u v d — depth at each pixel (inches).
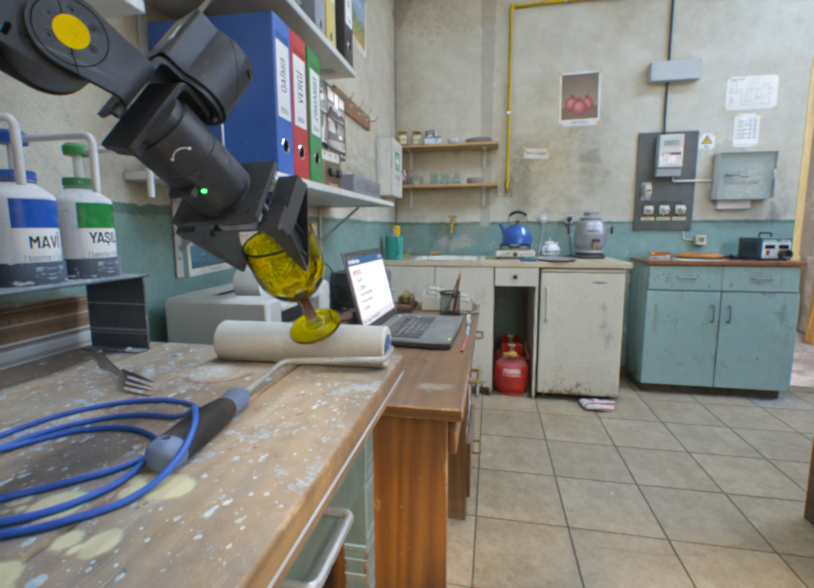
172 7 36.65
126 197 34.45
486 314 106.77
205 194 15.45
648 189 114.56
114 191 33.34
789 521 62.56
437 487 32.67
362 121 93.53
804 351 148.43
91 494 12.60
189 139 14.02
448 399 33.04
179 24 14.42
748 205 111.75
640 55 113.54
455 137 125.38
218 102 14.86
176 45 13.75
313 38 42.71
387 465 33.24
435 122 125.94
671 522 62.45
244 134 35.48
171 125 13.51
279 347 24.59
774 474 74.50
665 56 112.46
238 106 35.27
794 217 111.44
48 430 16.76
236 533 11.26
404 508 33.43
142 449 15.60
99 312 28.85
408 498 33.25
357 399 20.11
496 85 121.40
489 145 118.07
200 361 26.05
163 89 13.91
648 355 109.73
